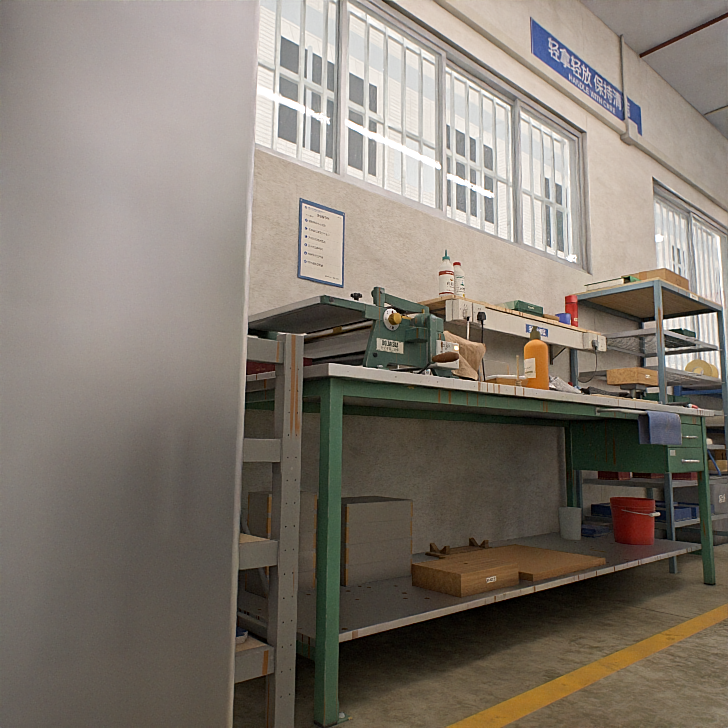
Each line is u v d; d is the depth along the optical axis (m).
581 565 2.266
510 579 1.987
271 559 1.307
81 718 0.235
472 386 1.766
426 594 1.860
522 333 2.946
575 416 3.087
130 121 0.270
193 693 0.263
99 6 0.267
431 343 1.627
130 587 0.251
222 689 0.271
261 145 2.378
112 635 0.245
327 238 2.503
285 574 1.320
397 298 1.700
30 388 0.235
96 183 0.258
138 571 0.253
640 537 2.864
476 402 1.830
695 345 3.878
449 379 1.701
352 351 1.769
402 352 1.664
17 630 0.225
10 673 0.222
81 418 0.245
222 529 0.278
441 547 2.785
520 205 3.572
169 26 0.286
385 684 1.616
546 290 3.583
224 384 0.286
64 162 0.251
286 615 1.312
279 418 1.368
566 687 1.610
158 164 0.276
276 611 1.304
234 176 0.300
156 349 0.267
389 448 2.629
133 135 0.270
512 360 3.290
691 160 5.353
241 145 0.304
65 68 0.255
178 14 0.290
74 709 0.234
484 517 3.009
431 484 2.781
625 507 2.895
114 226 0.261
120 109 0.268
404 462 2.680
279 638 1.296
